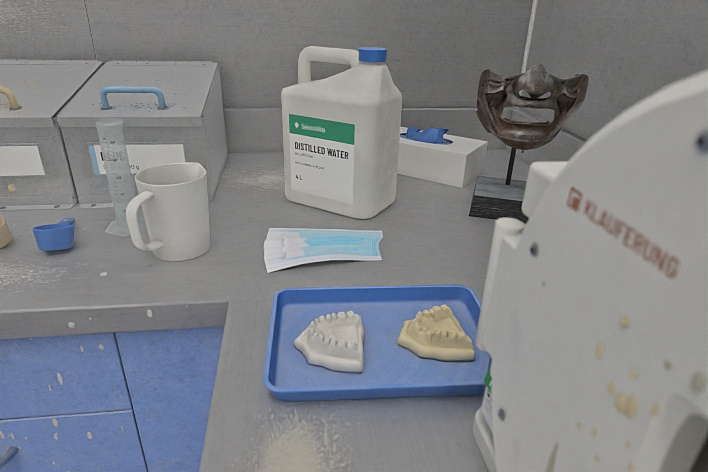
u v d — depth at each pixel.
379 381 0.467
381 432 0.415
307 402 0.444
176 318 0.591
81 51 1.021
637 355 0.166
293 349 0.506
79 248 0.697
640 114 0.161
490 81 0.781
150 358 0.641
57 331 0.578
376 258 0.691
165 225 0.641
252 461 0.386
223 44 1.051
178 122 0.791
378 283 0.632
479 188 0.850
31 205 0.826
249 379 0.468
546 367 0.227
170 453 0.722
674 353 0.150
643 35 0.767
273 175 1.000
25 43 1.001
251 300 0.590
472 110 1.166
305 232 0.761
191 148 0.821
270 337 0.492
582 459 0.201
